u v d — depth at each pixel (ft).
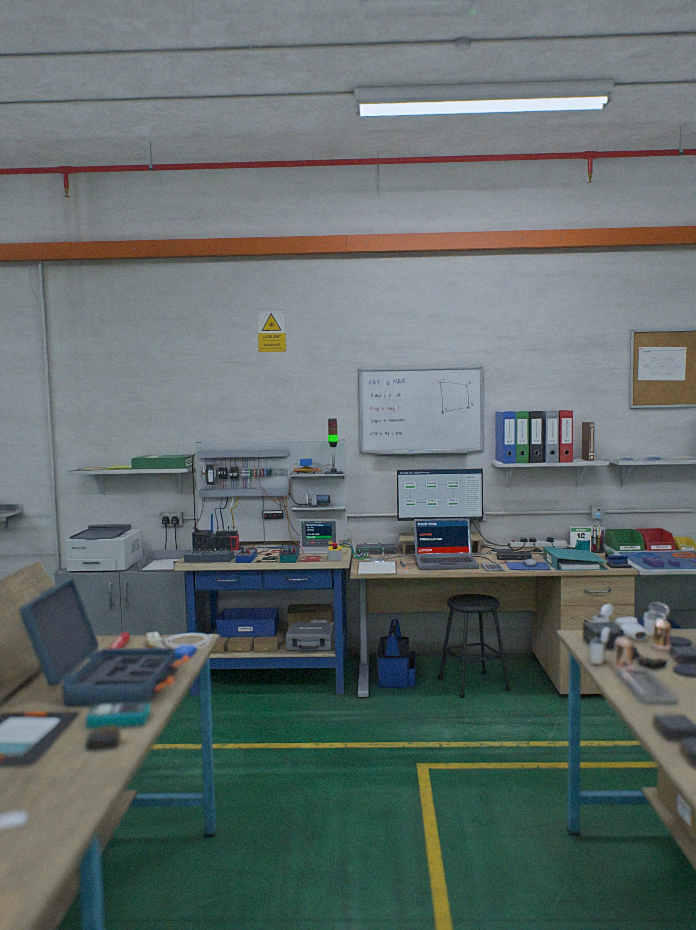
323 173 15.730
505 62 11.133
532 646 16.461
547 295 15.852
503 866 9.096
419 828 9.930
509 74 11.550
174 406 16.277
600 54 10.938
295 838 9.759
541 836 9.698
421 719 13.287
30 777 6.130
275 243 15.651
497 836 9.716
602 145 14.929
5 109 12.536
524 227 15.731
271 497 15.617
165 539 16.563
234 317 16.062
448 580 15.943
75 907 8.514
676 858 9.191
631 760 11.660
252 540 15.714
